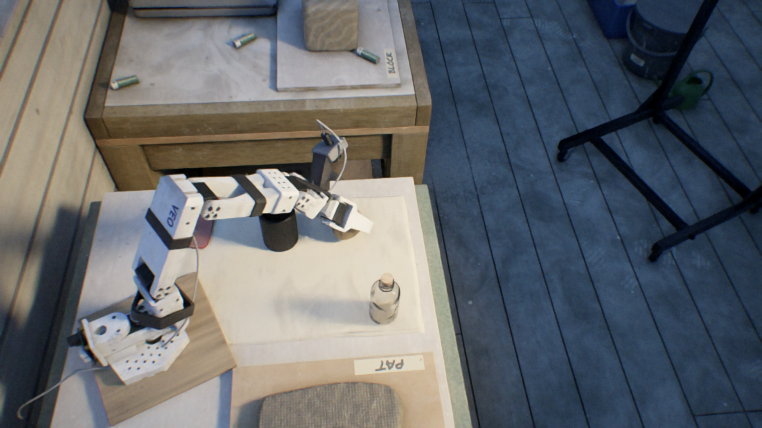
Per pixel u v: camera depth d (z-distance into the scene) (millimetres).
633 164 2214
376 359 802
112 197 960
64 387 776
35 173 941
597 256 1965
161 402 764
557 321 1823
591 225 2040
